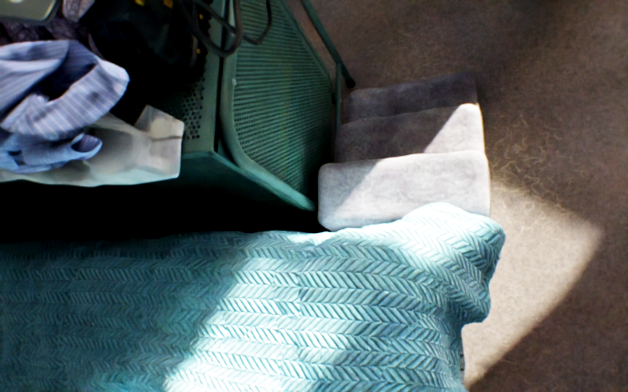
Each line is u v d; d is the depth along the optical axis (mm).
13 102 480
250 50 747
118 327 789
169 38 582
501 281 1062
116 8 541
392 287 626
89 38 623
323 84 1125
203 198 894
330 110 1169
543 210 1065
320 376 623
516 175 1108
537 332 1008
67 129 481
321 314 652
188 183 787
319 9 1470
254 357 680
